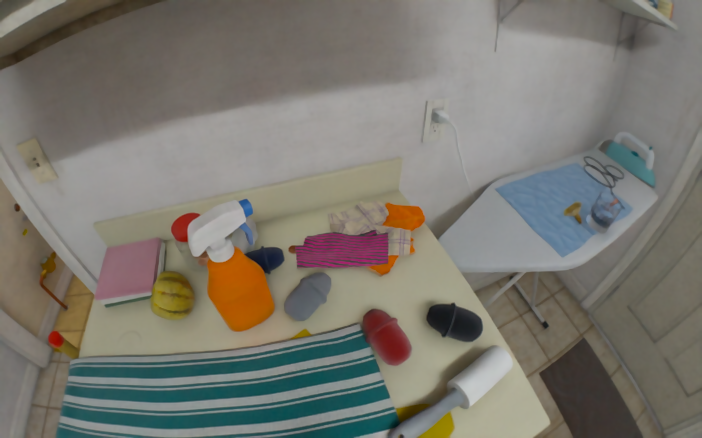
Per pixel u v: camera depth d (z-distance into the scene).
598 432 0.477
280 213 0.690
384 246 0.549
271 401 0.356
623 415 0.454
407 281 0.499
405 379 0.355
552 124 0.698
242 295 0.406
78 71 0.425
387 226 0.594
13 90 0.403
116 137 0.520
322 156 0.635
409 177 0.718
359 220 0.647
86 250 0.685
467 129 0.654
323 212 0.694
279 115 0.559
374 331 0.386
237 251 0.386
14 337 1.019
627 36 0.499
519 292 1.209
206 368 0.408
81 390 0.366
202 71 0.480
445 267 0.504
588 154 0.746
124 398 0.362
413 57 0.521
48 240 0.628
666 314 0.452
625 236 0.732
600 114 0.714
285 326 0.468
